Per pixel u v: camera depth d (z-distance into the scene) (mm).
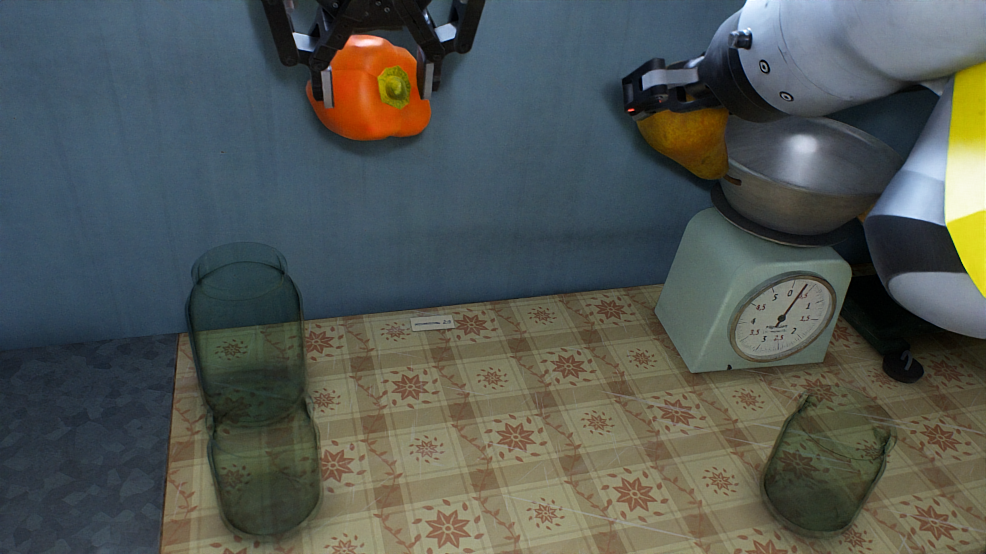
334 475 691
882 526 698
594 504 690
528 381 817
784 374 863
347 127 534
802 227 743
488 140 824
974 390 869
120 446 697
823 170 837
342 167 795
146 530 628
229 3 672
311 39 484
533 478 708
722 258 803
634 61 817
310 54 480
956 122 336
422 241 878
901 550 678
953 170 323
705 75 487
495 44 762
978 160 314
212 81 707
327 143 775
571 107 829
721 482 724
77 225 753
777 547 669
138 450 695
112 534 623
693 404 809
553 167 868
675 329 888
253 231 811
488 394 795
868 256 1111
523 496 690
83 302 805
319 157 782
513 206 885
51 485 656
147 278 809
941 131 343
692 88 501
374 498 674
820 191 687
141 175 741
